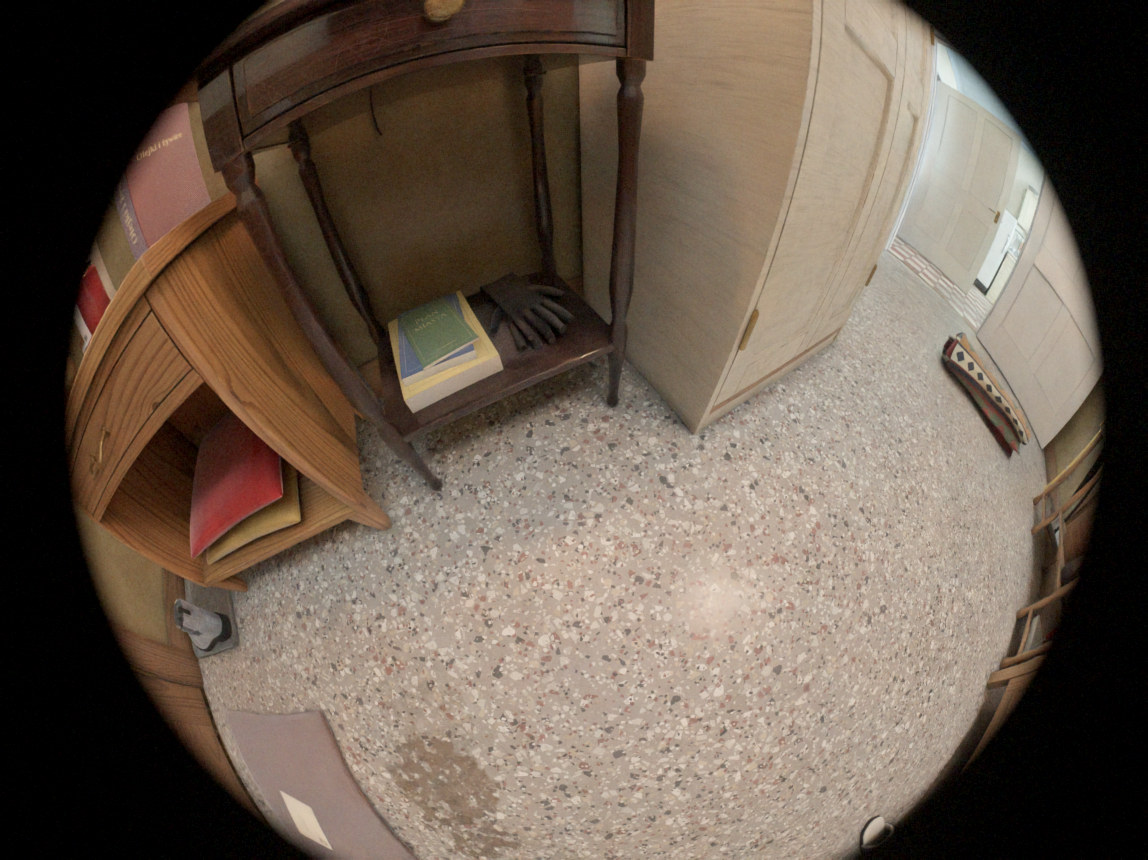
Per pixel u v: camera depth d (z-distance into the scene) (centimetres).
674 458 64.1
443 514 57.5
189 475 36.1
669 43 22.4
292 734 22.5
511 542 54.8
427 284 62.7
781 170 24.6
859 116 19.8
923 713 19.4
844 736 25.5
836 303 60.6
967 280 139.6
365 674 37.4
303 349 40.6
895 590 41.8
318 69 8.1
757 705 35.0
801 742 27.9
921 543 46.4
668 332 59.9
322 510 42.5
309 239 39.9
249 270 25.2
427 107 34.6
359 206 42.0
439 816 20.4
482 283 70.2
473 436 67.6
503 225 61.8
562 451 65.4
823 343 79.3
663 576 50.9
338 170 34.4
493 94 38.1
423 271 59.9
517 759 31.3
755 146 25.3
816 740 27.1
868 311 99.4
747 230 33.7
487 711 36.7
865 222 39.9
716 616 46.0
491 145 46.6
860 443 64.1
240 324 22.9
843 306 68.2
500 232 62.8
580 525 56.7
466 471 62.9
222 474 32.2
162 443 27.9
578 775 29.7
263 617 38.6
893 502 53.9
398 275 57.2
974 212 94.3
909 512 51.7
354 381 33.7
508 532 55.9
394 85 16.2
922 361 83.6
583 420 69.6
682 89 27.2
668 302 55.7
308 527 40.5
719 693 37.6
